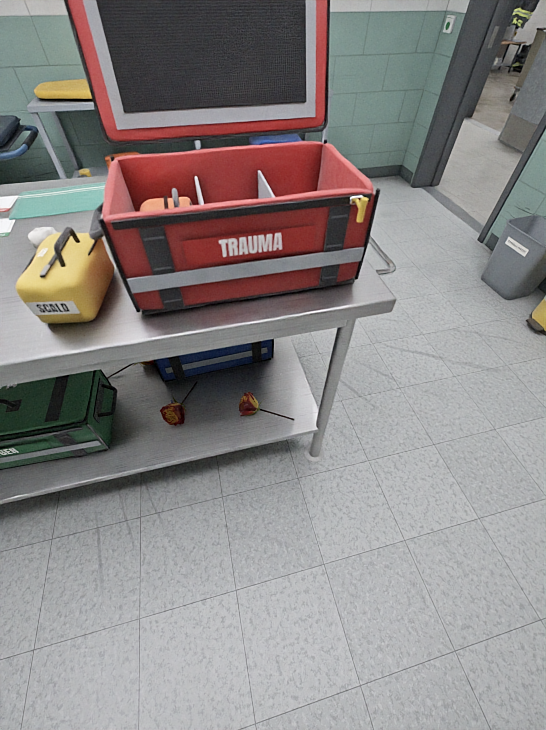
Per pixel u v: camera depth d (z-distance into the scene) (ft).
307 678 3.037
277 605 3.385
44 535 3.792
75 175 7.998
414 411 4.891
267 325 2.068
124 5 1.762
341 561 3.641
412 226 8.456
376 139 9.567
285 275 2.073
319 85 2.158
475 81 8.166
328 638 3.220
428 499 4.075
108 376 4.237
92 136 7.934
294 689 2.990
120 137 2.064
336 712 2.898
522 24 19.863
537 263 5.827
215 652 3.149
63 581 3.508
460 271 7.193
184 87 1.993
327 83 2.163
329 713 2.894
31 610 3.348
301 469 4.312
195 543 3.748
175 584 3.496
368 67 8.223
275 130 2.237
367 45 7.890
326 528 3.856
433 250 7.731
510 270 6.277
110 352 1.922
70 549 3.702
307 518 3.926
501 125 14.118
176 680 3.023
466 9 7.242
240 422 3.849
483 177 10.511
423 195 9.637
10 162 7.932
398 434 4.646
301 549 3.715
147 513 3.952
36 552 3.681
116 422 3.840
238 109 2.115
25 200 3.045
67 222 2.809
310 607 3.376
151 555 3.668
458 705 2.930
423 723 2.859
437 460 4.402
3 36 6.431
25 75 6.900
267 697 2.956
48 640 3.199
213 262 1.877
